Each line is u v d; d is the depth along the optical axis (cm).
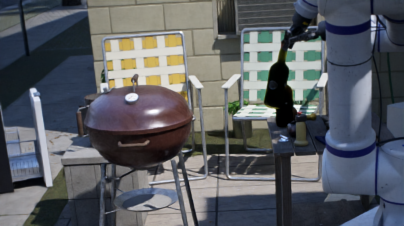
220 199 431.3
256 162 495.5
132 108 307.7
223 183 458.2
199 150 529.9
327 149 235.2
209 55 556.0
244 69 487.5
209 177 470.9
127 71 487.6
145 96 312.9
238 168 485.1
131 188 386.1
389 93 564.3
